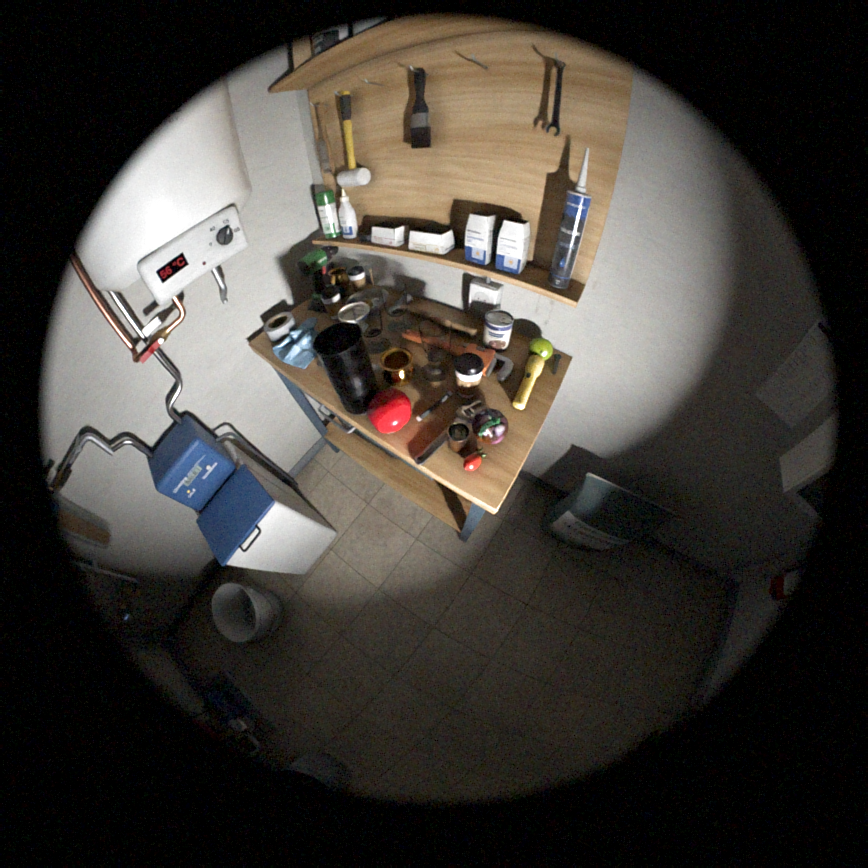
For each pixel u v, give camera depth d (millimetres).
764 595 496
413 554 1209
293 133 504
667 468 742
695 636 709
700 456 610
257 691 672
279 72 271
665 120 161
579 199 342
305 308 912
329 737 572
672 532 937
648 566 1050
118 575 427
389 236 637
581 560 1135
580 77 173
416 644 940
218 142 202
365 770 451
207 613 894
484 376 673
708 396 489
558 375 673
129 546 532
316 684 769
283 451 1289
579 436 938
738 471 517
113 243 153
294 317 881
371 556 1200
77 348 266
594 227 416
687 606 844
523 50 165
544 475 1291
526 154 369
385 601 1067
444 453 552
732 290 300
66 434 269
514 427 584
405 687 801
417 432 583
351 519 1313
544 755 485
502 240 492
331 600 1055
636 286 463
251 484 769
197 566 919
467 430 516
